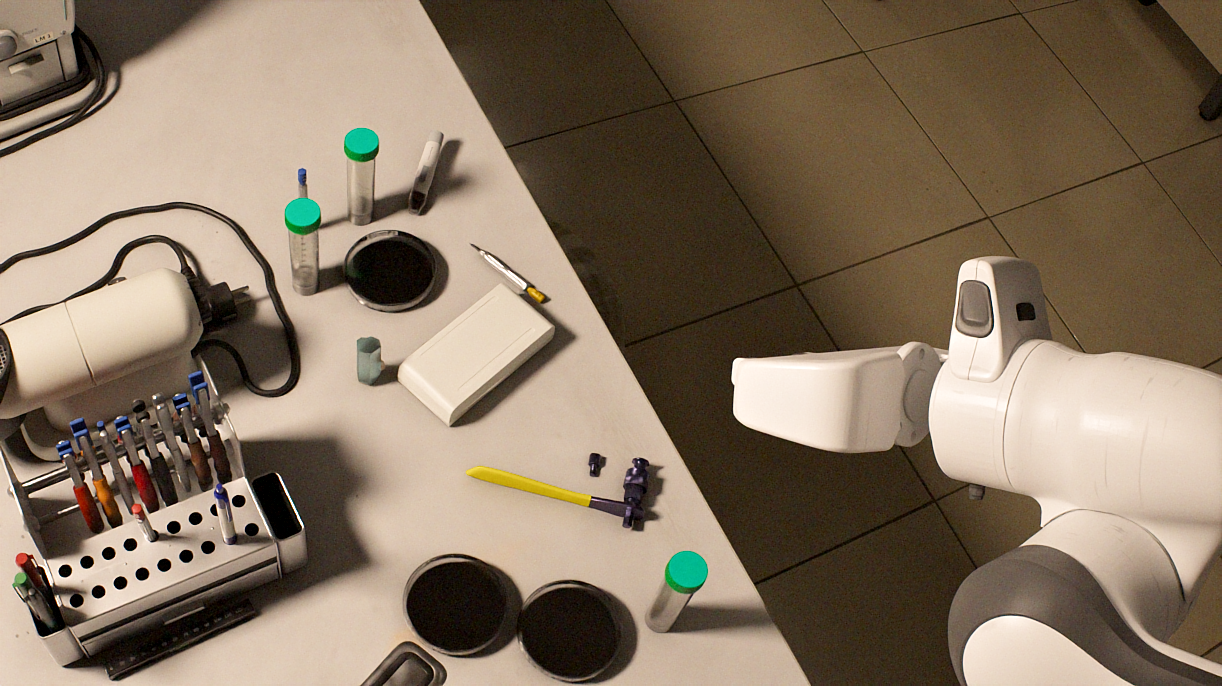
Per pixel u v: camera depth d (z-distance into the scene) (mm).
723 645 1142
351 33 1449
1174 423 625
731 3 2680
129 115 1342
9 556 1073
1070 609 604
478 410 1226
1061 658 602
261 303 1248
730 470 2107
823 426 712
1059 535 661
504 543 1160
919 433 783
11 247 1235
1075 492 673
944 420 713
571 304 1304
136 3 1427
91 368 1056
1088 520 674
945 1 2805
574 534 1176
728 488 2089
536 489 1178
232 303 1209
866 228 2417
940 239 2434
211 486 1068
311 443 1180
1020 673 613
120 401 1121
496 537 1162
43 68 1282
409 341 1252
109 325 1056
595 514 1189
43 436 1112
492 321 1241
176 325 1080
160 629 1066
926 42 2720
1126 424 640
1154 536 668
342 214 1317
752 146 2478
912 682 1962
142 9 1424
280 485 1086
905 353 759
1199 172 2667
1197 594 678
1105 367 665
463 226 1332
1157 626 641
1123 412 642
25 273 1222
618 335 1587
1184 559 657
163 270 1096
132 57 1384
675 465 1228
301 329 1240
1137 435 635
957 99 2643
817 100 2572
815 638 1978
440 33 2506
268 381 1206
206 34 1417
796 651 1962
